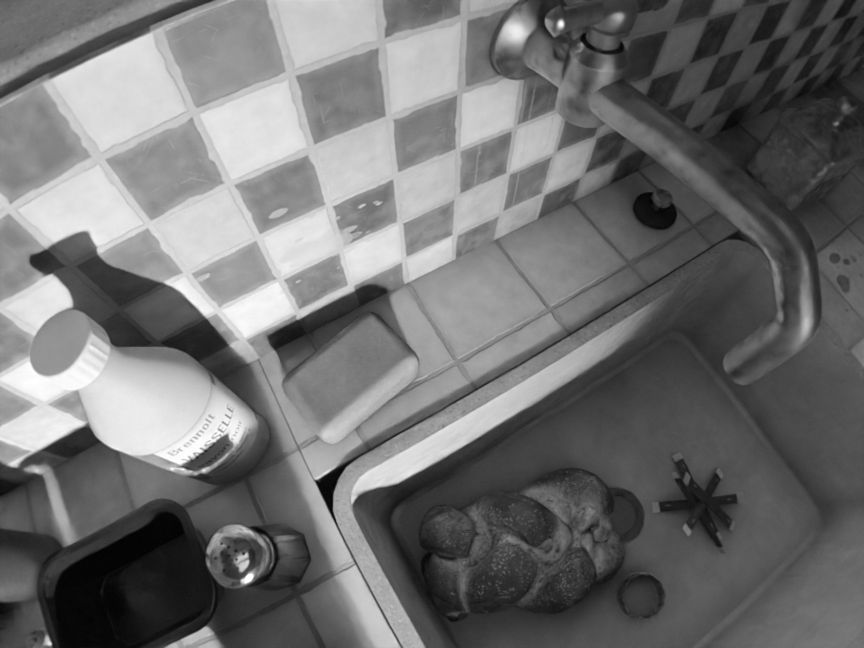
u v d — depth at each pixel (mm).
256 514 347
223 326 344
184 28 170
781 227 177
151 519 303
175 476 360
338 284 382
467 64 266
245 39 188
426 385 395
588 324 417
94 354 187
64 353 180
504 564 416
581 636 443
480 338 414
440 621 436
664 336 596
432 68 256
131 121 188
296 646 304
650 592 460
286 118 234
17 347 244
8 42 164
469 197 380
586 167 438
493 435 496
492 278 442
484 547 447
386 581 324
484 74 279
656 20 311
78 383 186
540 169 401
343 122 256
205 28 175
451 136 311
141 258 252
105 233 225
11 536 279
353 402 350
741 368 230
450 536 437
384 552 379
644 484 514
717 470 514
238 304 334
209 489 356
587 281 439
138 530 303
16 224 190
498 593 408
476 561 443
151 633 303
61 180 189
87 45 166
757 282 462
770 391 500
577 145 399
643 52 336
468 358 406
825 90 600
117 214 221
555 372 429
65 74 156
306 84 224
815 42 470
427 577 441
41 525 337
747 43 398
